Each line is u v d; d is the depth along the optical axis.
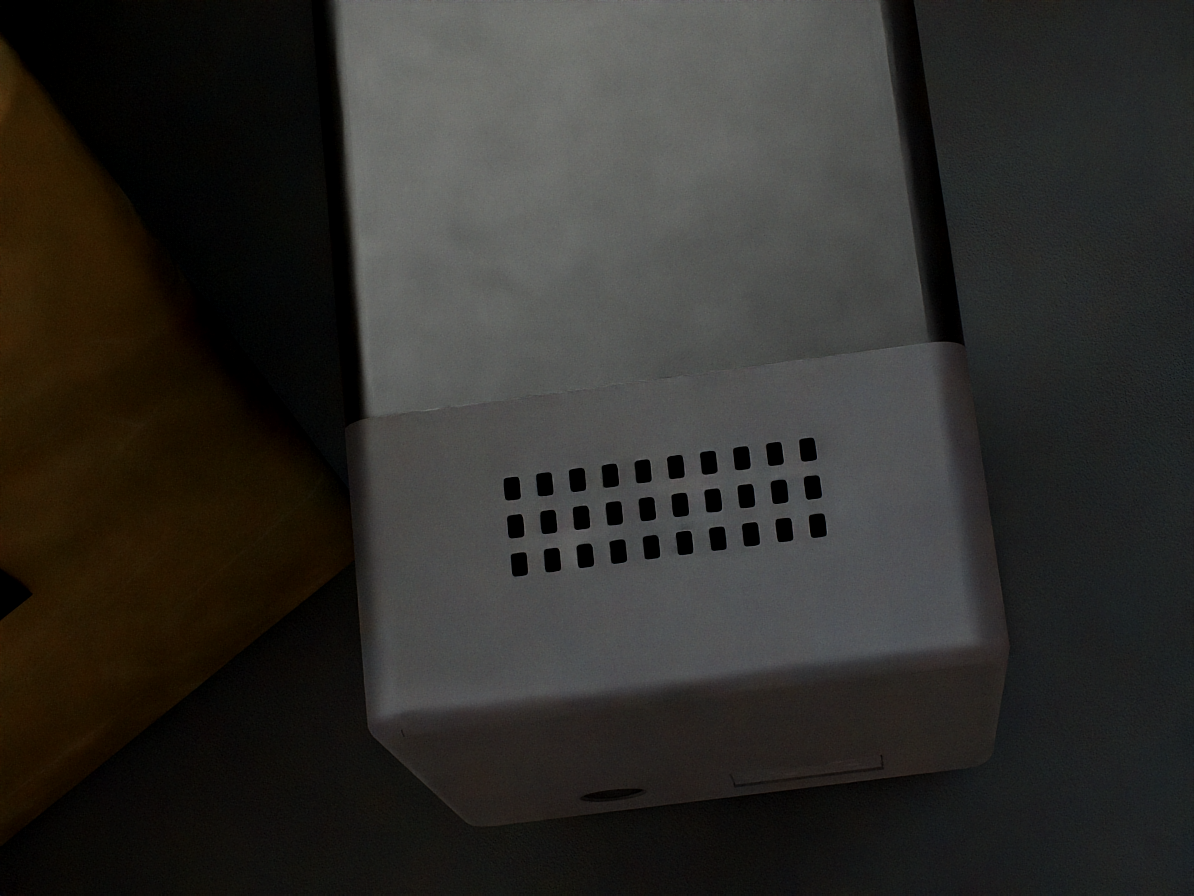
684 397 0.215
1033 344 0.316
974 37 0.327
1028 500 0.310
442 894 0.305
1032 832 0.300
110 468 0.247
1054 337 0.315
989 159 0.323
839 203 0.218
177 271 0.231
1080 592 0.307
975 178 0.322
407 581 0.213
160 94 0.337
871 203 0.217
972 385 0.315
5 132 0.191
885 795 0.303
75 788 0.313
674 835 0.304
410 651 0.211
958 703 0.222
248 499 0.276
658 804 0.255
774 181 0.219
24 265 0.208
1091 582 0.307
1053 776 0.301
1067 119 0.323
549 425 0.215
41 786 0.301
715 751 0.231
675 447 0.214
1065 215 0.319
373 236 0.221
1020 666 0.305
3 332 0.214
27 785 0.297
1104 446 0.311
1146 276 0.316
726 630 0.209
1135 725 0.302
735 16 0.223
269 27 0.338
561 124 0.222
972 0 0.328
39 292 0.213
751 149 0.220
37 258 0.208
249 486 0.273
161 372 0.239
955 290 0.217
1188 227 0.317
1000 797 0.301
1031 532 0.309
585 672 0.209
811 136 0.220
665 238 0.219
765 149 0.220
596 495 0.213
